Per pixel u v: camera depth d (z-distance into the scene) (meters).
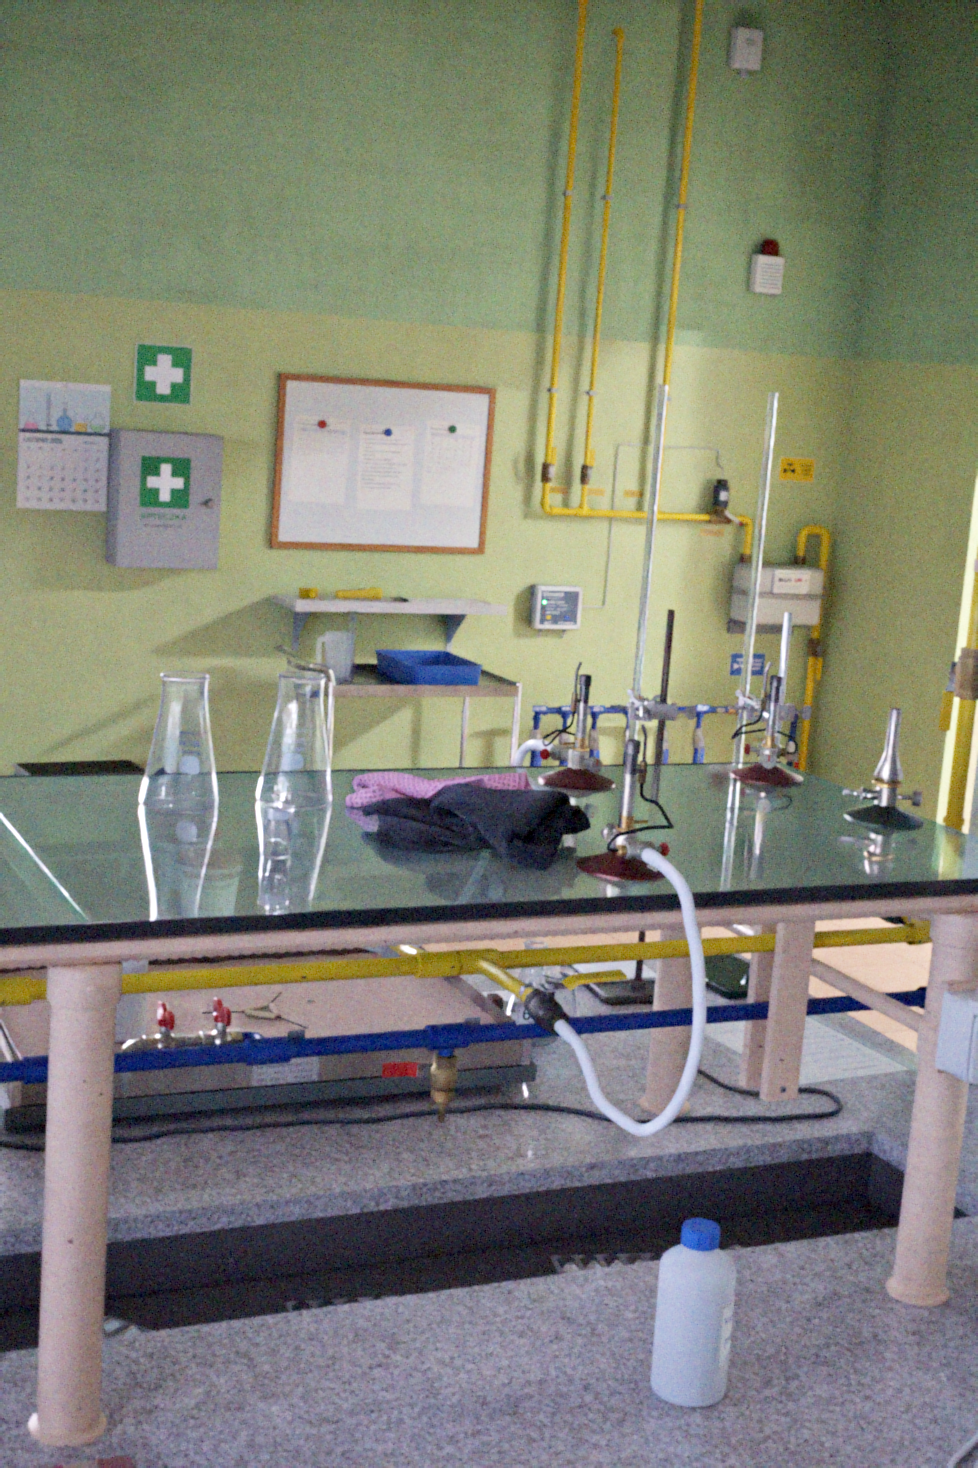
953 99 7.207
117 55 6.399
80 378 6.551
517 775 2.343
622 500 7.486
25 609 6.625
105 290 6.529
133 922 1.709
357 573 7.096
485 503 7.230
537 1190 2.457
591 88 7.106
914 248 7.425
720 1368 1.905
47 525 6.601
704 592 7.717
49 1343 1.751
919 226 7.396
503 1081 2.685
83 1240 1.732
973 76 7.104
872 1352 2.043
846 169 7.610
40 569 6.620
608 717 7.647
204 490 6.645
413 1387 1.904
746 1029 2.407
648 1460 1.806
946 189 7.249
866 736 7.732
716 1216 2.582
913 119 7.423
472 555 7.271
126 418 6.641
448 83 6.880
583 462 7.335
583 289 7.248
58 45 6.317
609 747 7.675
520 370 7.206
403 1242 2.391
